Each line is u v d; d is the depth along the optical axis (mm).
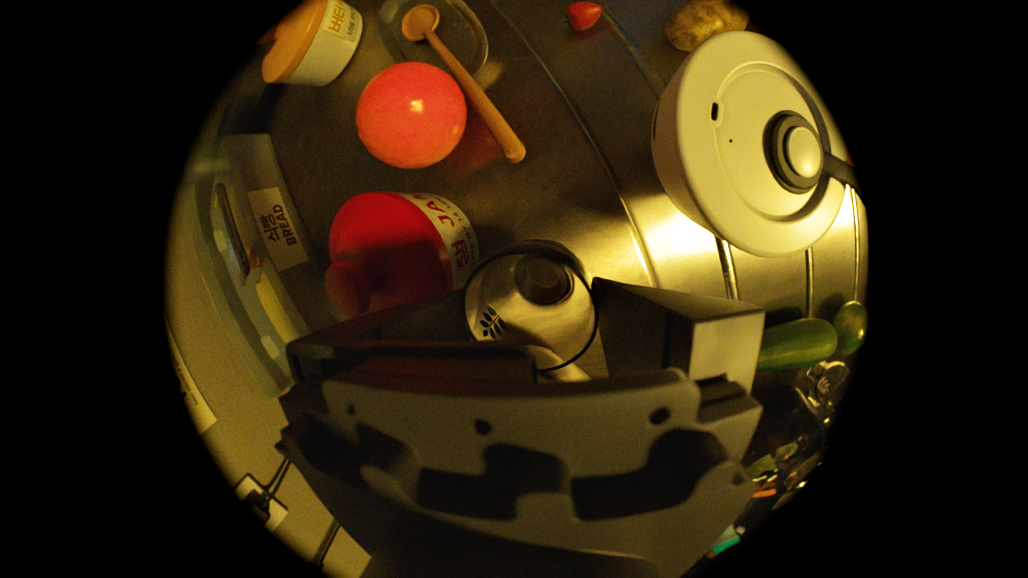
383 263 110
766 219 60
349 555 190
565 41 136
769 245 63
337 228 114
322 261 212
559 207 141
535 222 148
